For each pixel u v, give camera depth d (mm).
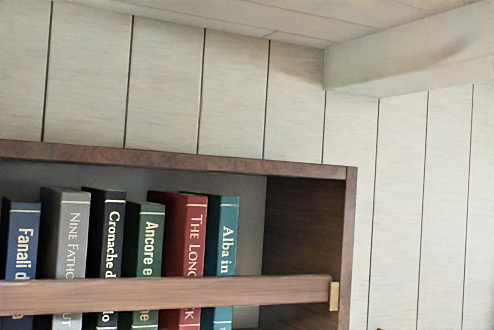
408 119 1075
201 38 900
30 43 793
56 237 642
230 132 920
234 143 923
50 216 686
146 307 642
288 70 966
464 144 1134
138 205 697
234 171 678
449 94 1119
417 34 793
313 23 841
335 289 739
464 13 721
